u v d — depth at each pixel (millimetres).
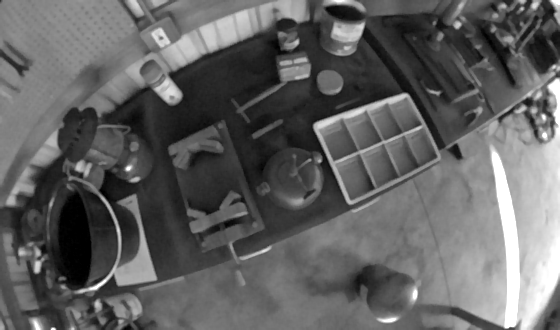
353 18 637
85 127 368
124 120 704
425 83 663
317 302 1392
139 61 622
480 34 733
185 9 478
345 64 696
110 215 475
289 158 529
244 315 1393
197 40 676
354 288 1396
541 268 1147
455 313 1222
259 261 1468
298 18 733
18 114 313
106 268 428
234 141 659
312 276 1431
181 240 611
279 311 1391
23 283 568
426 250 1409
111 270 472
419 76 669
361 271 1417
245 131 663
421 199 1489
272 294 1418
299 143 648
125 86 671
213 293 1433
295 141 650
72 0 203
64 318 598
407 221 1463
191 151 608
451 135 621
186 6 469
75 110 340
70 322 596
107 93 640
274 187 519
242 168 642
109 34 389
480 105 640
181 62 724
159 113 696
